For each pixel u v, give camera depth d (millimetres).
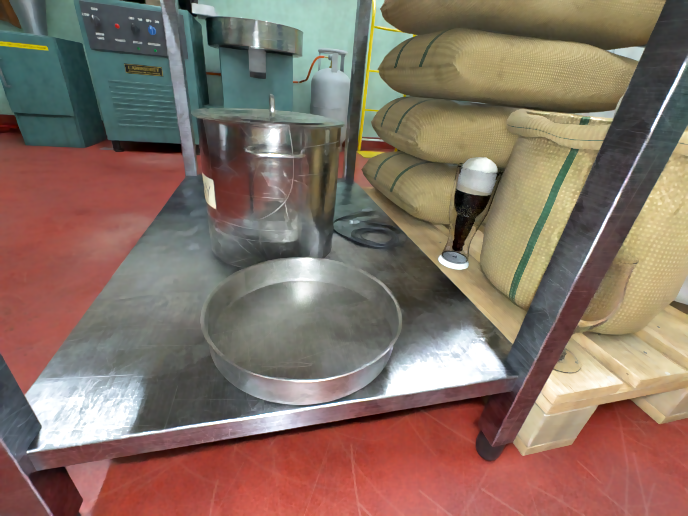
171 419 317
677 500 463
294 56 2233
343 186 1129
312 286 548
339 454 479
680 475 496
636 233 440
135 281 517
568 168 478
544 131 483
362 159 2545
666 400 563
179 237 668
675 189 406
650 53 259
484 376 403
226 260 583
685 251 438
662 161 278
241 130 462
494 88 758
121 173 1640
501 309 601
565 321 357
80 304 724
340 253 669
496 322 564
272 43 1930
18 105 1873
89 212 1176
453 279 686
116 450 303
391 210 1054
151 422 313
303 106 2787
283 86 2152
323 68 2685
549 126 475
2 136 2146
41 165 1641
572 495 456
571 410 467
